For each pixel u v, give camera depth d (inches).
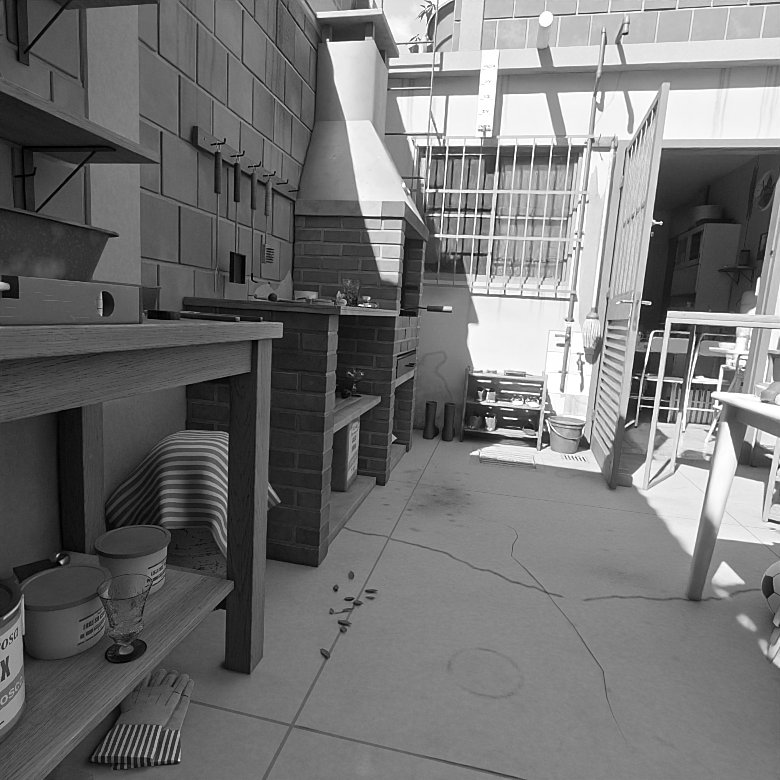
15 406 23.25
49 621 35.67
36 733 30.27
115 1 45.72
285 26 91.26
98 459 52.34
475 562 75.20
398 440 132.50
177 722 43.22
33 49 45.16
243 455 46.54
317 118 107.51
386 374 102.28
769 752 44.19
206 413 71.22
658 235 289.37
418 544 79.91
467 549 79.29
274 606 61.12
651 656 56.13
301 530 70.45
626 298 114.65
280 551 71.47
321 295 103.13
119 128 55.51
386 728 44.21
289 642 54.69
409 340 118.06
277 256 96.61
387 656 53.42
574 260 142.60
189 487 56.12
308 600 62.84
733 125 131.31
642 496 109.25
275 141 91.89
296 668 50.84
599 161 139.09
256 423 45.88
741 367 164.11
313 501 69.53
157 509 53.82
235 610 48.93
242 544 47.80
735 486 120.61
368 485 100.18
